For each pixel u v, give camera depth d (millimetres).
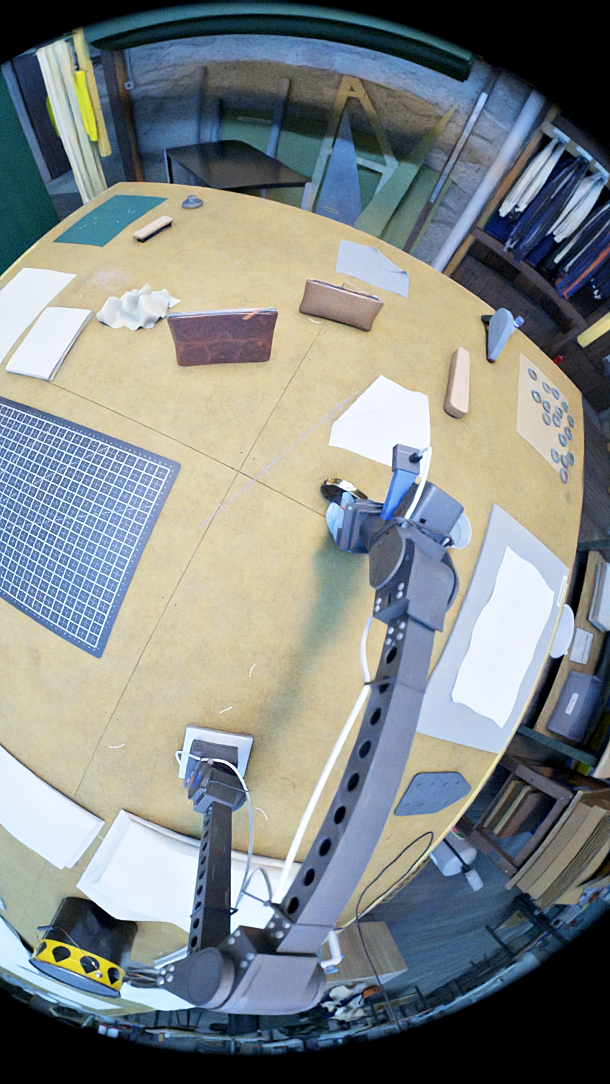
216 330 584
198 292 739
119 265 752
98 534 644
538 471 716
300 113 828
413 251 1585
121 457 667
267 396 700
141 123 1043
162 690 610
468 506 687
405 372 728
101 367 698
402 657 224
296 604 644
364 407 698
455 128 499
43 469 657
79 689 601
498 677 620
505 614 641
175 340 607
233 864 490
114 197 822
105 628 619
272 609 641
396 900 1150
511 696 614
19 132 488
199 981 56
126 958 292
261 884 460
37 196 1060
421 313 766
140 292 684
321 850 153
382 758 177
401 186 1074
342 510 562
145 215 797
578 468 732
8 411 673
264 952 76
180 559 647
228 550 653
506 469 708
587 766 1036
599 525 1598
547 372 780
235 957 78
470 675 621
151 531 650
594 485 1642
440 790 580
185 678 616
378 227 1435
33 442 665
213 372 704
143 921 476
